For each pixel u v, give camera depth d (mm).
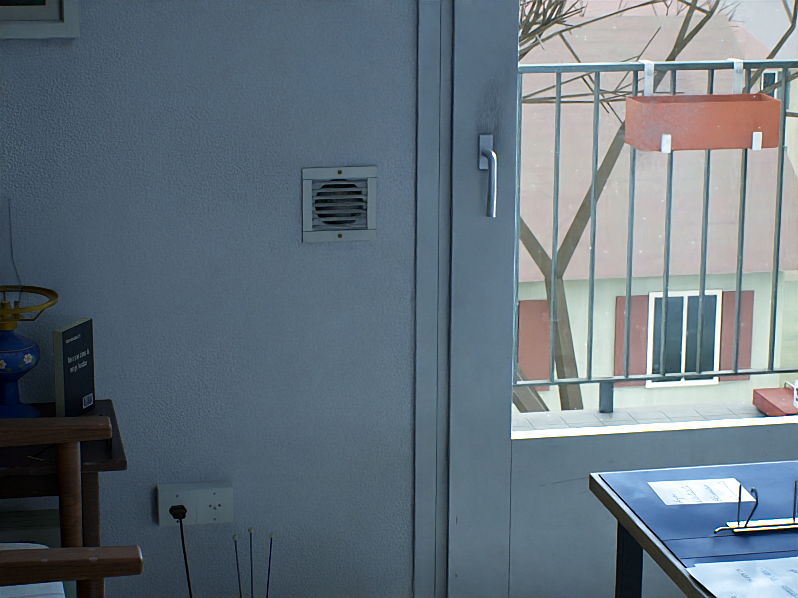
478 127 4073
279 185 4048
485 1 4017
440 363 4189
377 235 4112
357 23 4005
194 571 4198
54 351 3855
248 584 4229
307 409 4167
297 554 4235
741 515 2826
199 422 4127
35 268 3988
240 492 4179
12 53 3885
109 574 2931
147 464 4126
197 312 4074
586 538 4328
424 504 4253
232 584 4222
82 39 3905
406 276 4144
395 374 4187
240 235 4055
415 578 4288
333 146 4052
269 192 4047
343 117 4042
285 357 4132
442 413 4215
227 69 3974
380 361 4175
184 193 4013
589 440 4277
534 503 4285
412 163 4092
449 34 4034
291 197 4058
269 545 4218
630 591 2997
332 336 4142
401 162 4087
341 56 4013
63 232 3983
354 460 4213
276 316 4109
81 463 3653
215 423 4135
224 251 4056
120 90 3942
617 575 3010
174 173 4000
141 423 4103
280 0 3964
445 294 4157
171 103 3968
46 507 4104
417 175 4088
